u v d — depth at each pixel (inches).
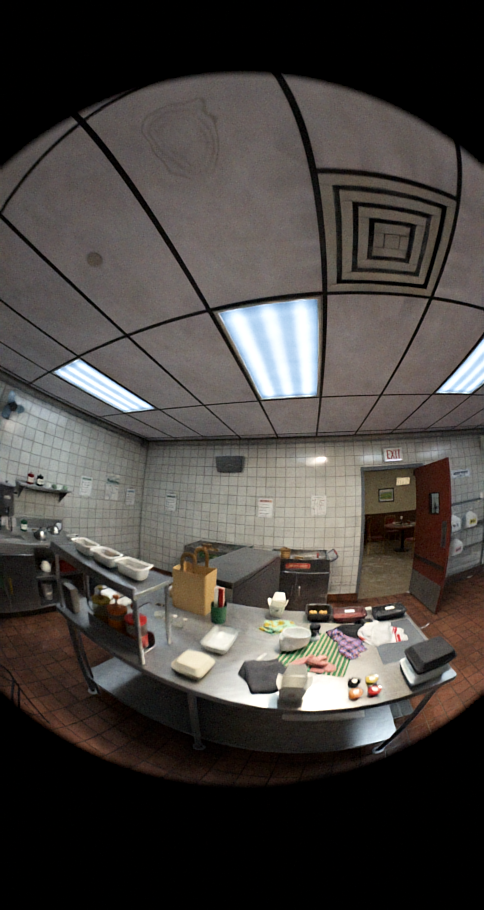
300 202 19.10
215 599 41.60
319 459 126.02
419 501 99.18
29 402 72.66
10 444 61.98
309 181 15.43
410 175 8.32
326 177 14.07
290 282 34.34
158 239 25.37
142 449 157.83
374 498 256.87
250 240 26.54
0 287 21.70
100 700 15.78
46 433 82.68
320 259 28.55
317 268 30.47
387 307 35.29
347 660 21.40
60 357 54.92
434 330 36.93
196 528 134.39
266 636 33.63
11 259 17.12
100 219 18.89
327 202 18.05
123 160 9.95
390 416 91.80
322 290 34.96
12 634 19.14
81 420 105.48
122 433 138.28
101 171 10.39
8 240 12.53
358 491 113.73
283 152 11.43
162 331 48.69
